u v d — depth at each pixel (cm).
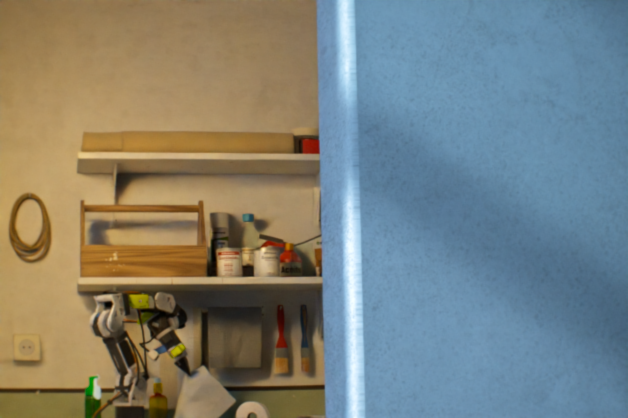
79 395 444.4
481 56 180.2
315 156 440.5
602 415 176.7
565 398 176.1
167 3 467.8
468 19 180.6
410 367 172.8
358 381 171.6
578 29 183.3
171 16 467.4
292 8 475.7
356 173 175.0
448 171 177.2
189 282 427.5
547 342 176.6
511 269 177.0
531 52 181.6
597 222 180.1
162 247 429.5
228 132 441.4
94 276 424.3
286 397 456.9
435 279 174.9
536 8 182.6
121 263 426.4
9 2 457.6
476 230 176.8
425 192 176.2
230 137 439.1
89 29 461.5
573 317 177.7
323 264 191.4
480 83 179.6
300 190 467.6
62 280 448.5
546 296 177.4
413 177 176.2
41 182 451.5
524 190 178.7
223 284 431.8
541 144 180.0
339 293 181.4
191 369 445.9
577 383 176.6
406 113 177.2
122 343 398.1
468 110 178.8
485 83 179.8
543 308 177.1
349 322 174.5
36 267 447.4
